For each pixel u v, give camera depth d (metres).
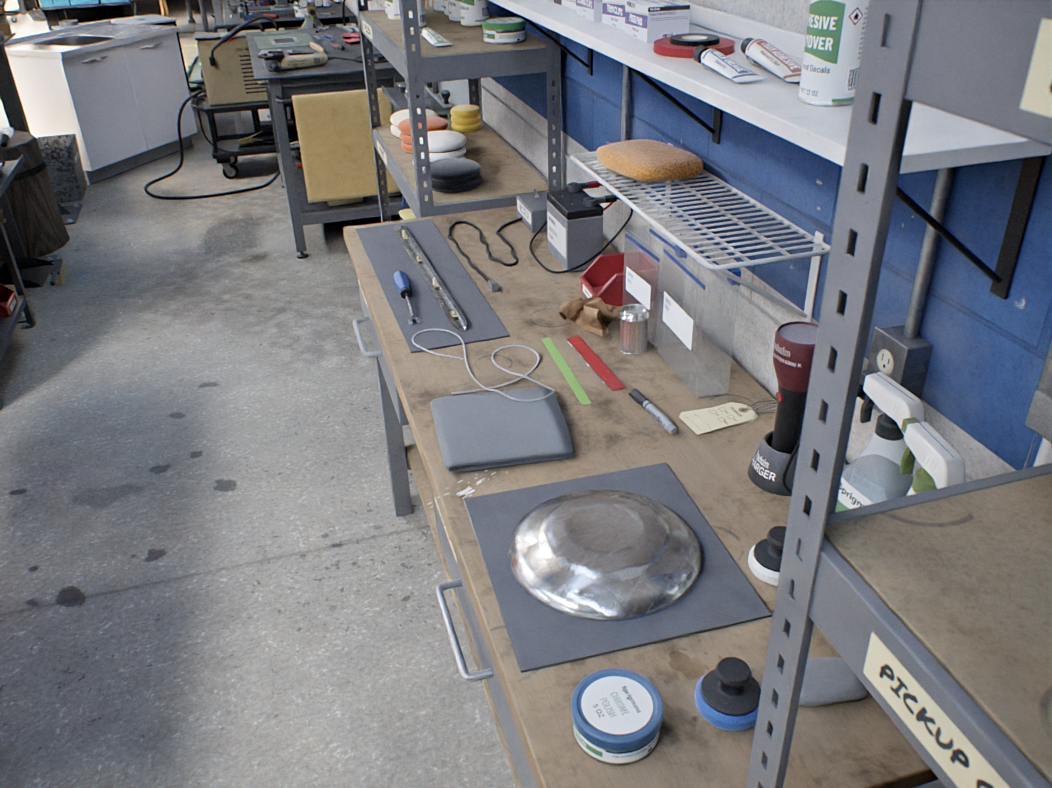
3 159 4.391
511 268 2.067
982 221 1.048
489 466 1.380
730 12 1.508
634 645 1.060
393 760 1.980
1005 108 0.393
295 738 2.037
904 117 0.501
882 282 1.244
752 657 1.045
